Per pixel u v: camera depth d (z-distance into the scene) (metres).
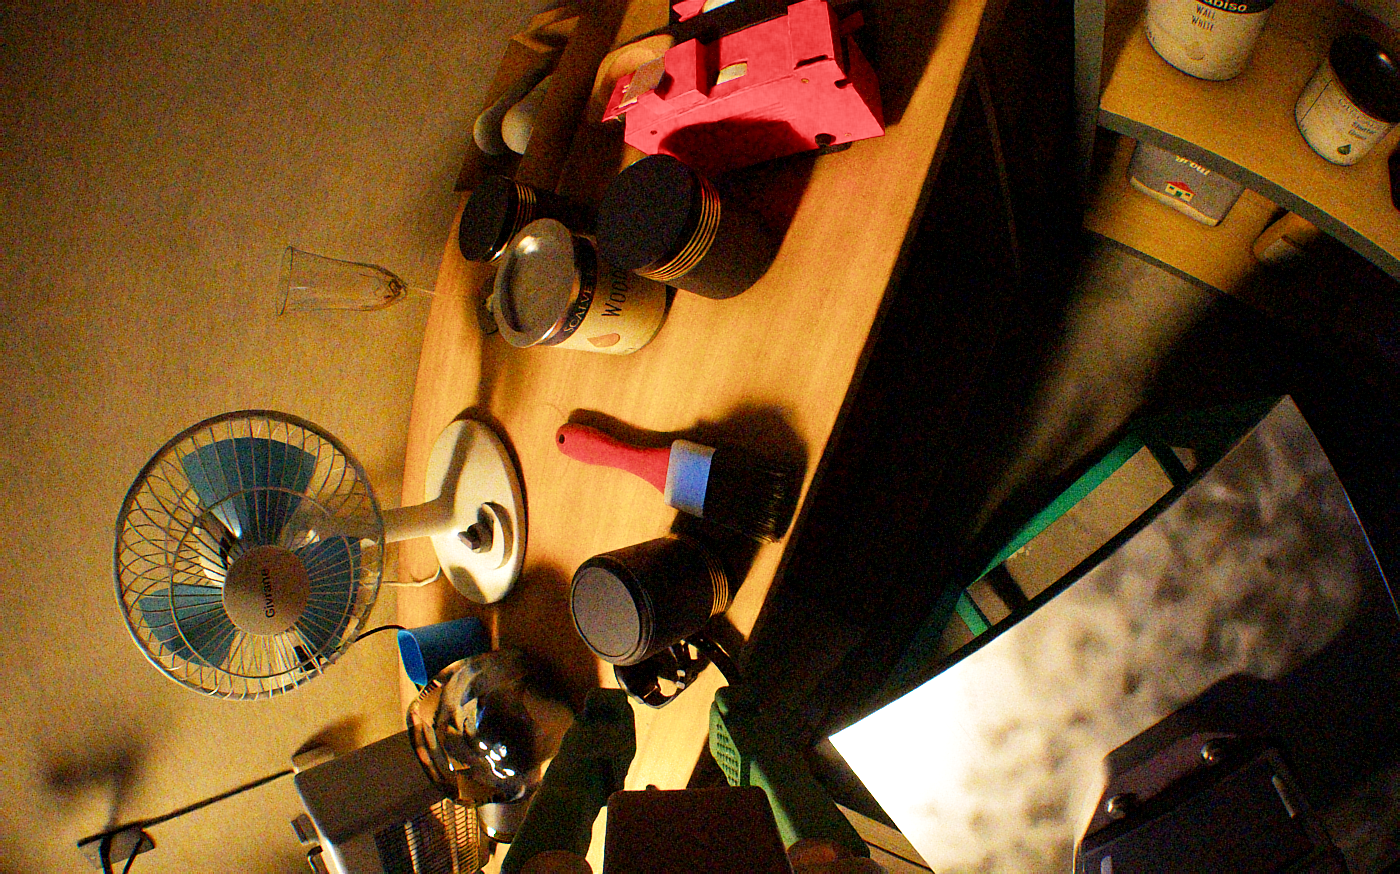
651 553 0.348
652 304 0.377
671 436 0.410
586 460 0.438
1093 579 0.387
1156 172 0.645
